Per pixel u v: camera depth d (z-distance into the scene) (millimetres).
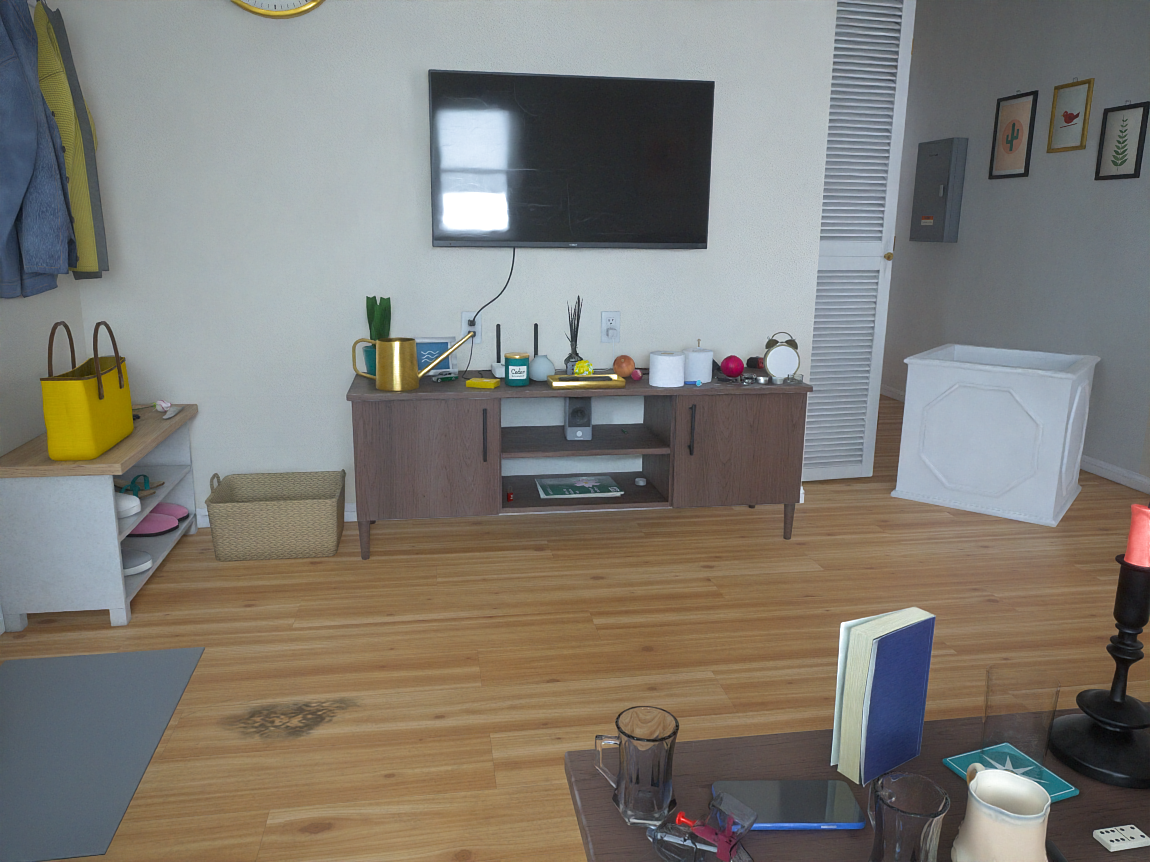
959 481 3410
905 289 5462
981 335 4721
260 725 1886
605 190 2998
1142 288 3648
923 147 5065
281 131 2856
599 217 3015
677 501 2924
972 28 4733
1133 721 994
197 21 2746
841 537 3085
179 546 2917
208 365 2982
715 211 3147
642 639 2304
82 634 2290
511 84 2872
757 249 3204
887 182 3511
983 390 3300
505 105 2884
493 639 2293
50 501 2240
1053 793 960
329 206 2931
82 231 2559
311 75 2833
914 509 3404
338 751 1798
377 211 2959
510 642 2277
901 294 5510
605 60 2970
